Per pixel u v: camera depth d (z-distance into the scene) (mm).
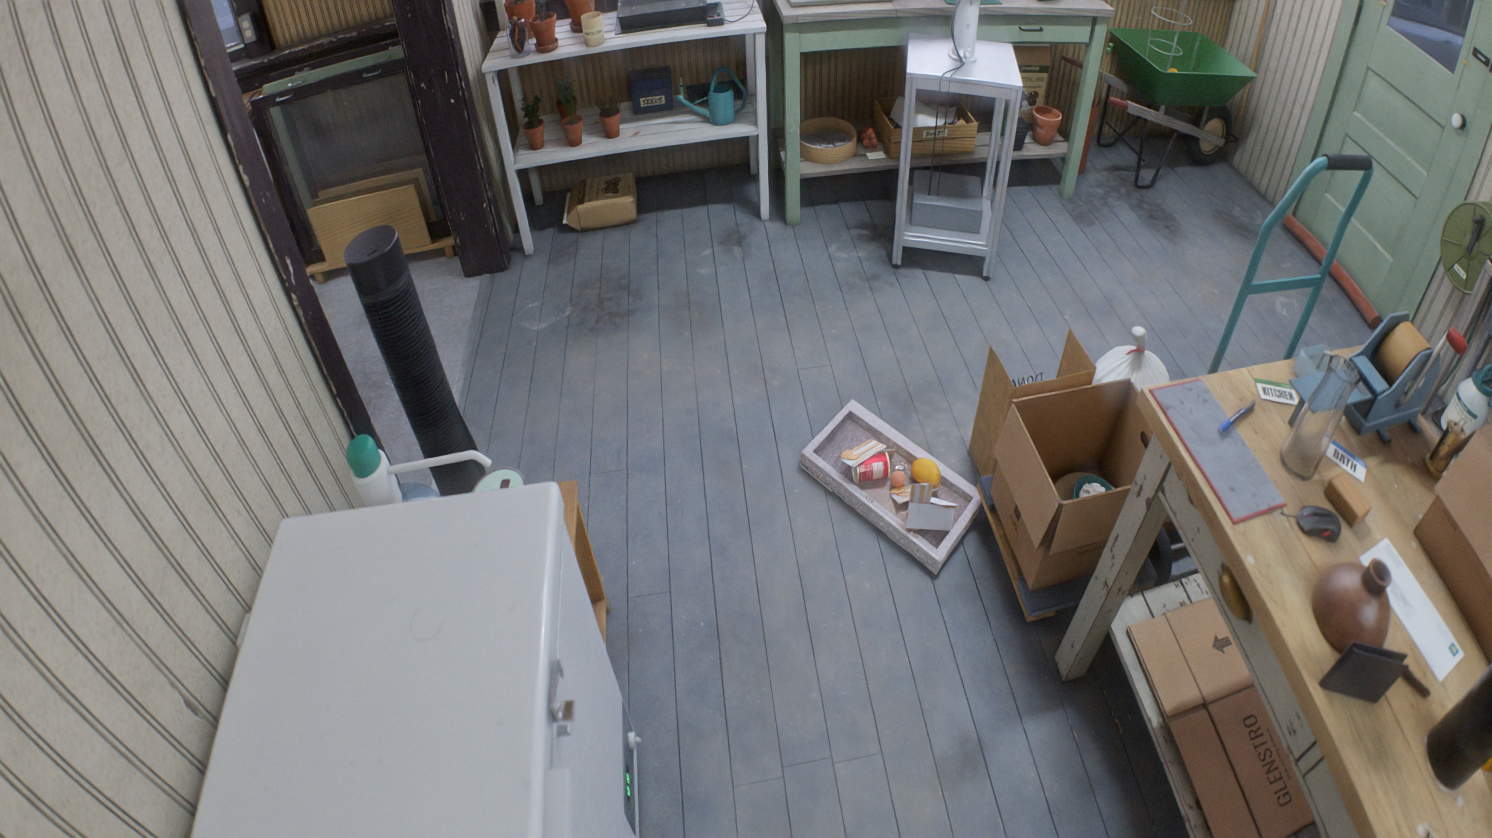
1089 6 2794
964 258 3050
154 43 877
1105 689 1743
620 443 2404
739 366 2636
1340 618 868
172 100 935
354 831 770
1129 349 2150
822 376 2584
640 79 3099
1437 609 888
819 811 1597
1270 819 1247
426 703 892
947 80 2475
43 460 639
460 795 810
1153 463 1307
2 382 572
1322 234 3041
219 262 1077
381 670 922
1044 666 1804
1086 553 1738
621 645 1906
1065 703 1729
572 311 2900
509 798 811
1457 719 683
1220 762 1351
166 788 785
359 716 875
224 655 988
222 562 1019
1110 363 2141
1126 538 1426
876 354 2653
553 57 2682
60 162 679
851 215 3303
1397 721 787
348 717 873
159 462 883
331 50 2901
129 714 739
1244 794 1296
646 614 1969
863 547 2092
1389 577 830
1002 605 1937
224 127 1079
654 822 1590
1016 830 1530
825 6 2720
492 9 2953
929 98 3411
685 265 3080
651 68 3183
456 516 1105
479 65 2879
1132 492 1392
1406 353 1091
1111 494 1592
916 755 1674
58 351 679
